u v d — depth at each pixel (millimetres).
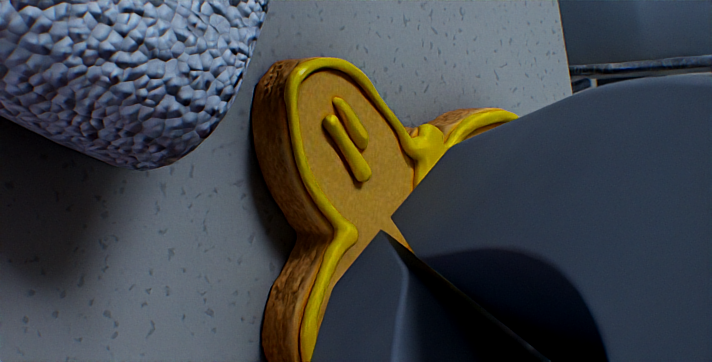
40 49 111
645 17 943
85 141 126
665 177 79
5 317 140
